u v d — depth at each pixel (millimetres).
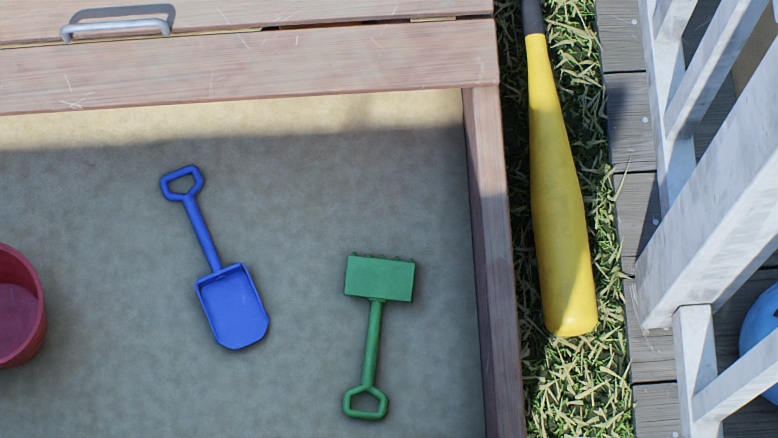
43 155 2104
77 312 2055
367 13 1954
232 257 2069
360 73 1935
